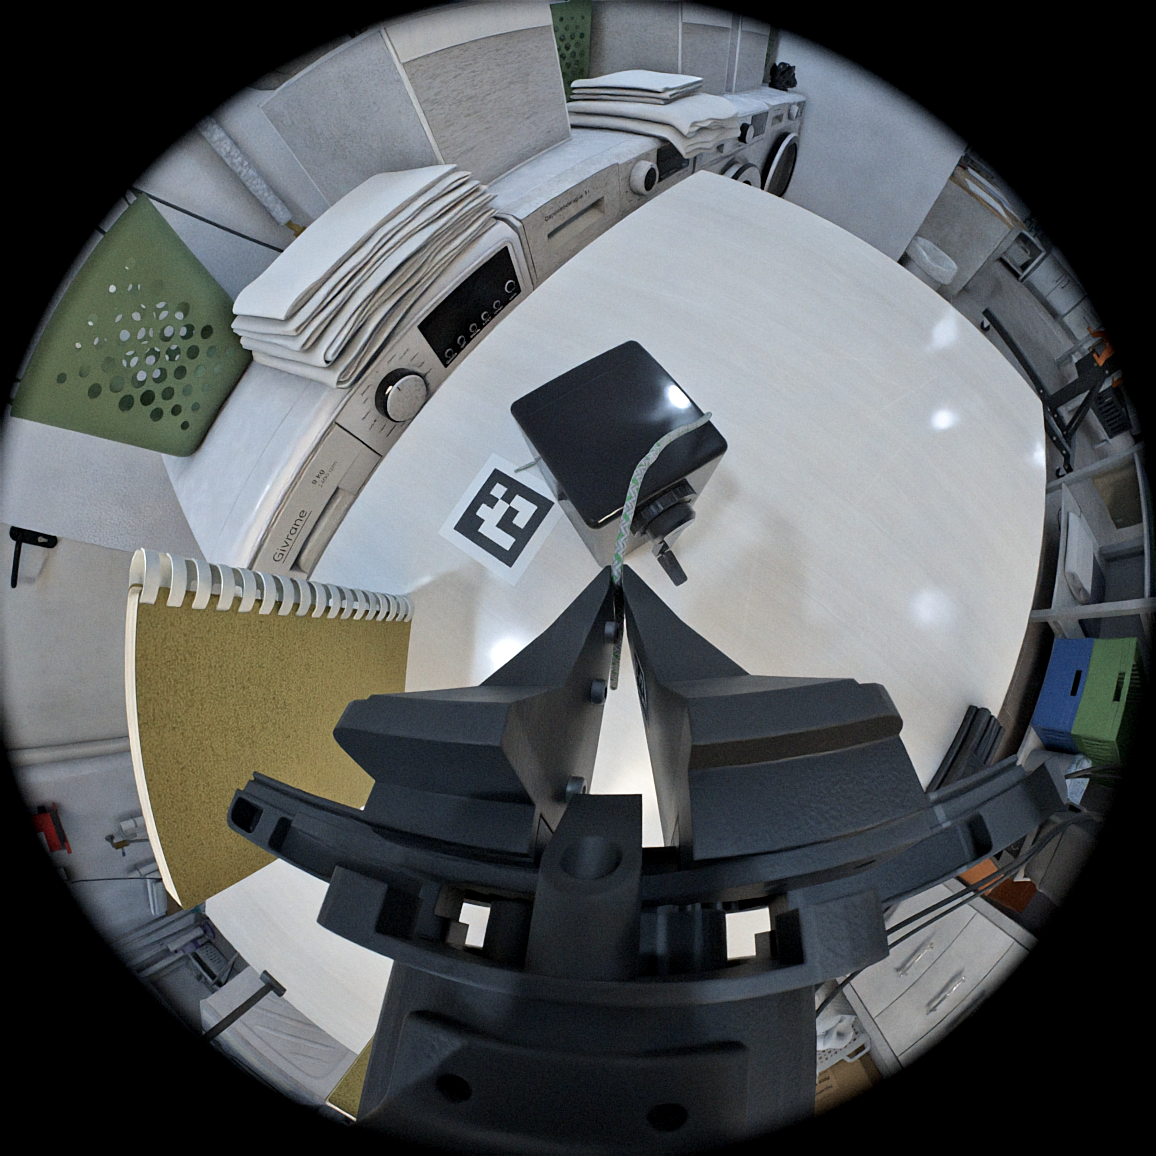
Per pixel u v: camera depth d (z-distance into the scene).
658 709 0.061
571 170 0.347
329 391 0.332
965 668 0.244
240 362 0.346
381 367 0.354
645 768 0.281
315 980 0.278
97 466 0.363
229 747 0.127
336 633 0.220
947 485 0.268
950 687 0.245
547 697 0.054
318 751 0.197
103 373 0.152
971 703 0.236
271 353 0.300
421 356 0.393
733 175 0.543
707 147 0.370
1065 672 0.537
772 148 0.587
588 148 0.358
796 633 0.278
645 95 0.281
